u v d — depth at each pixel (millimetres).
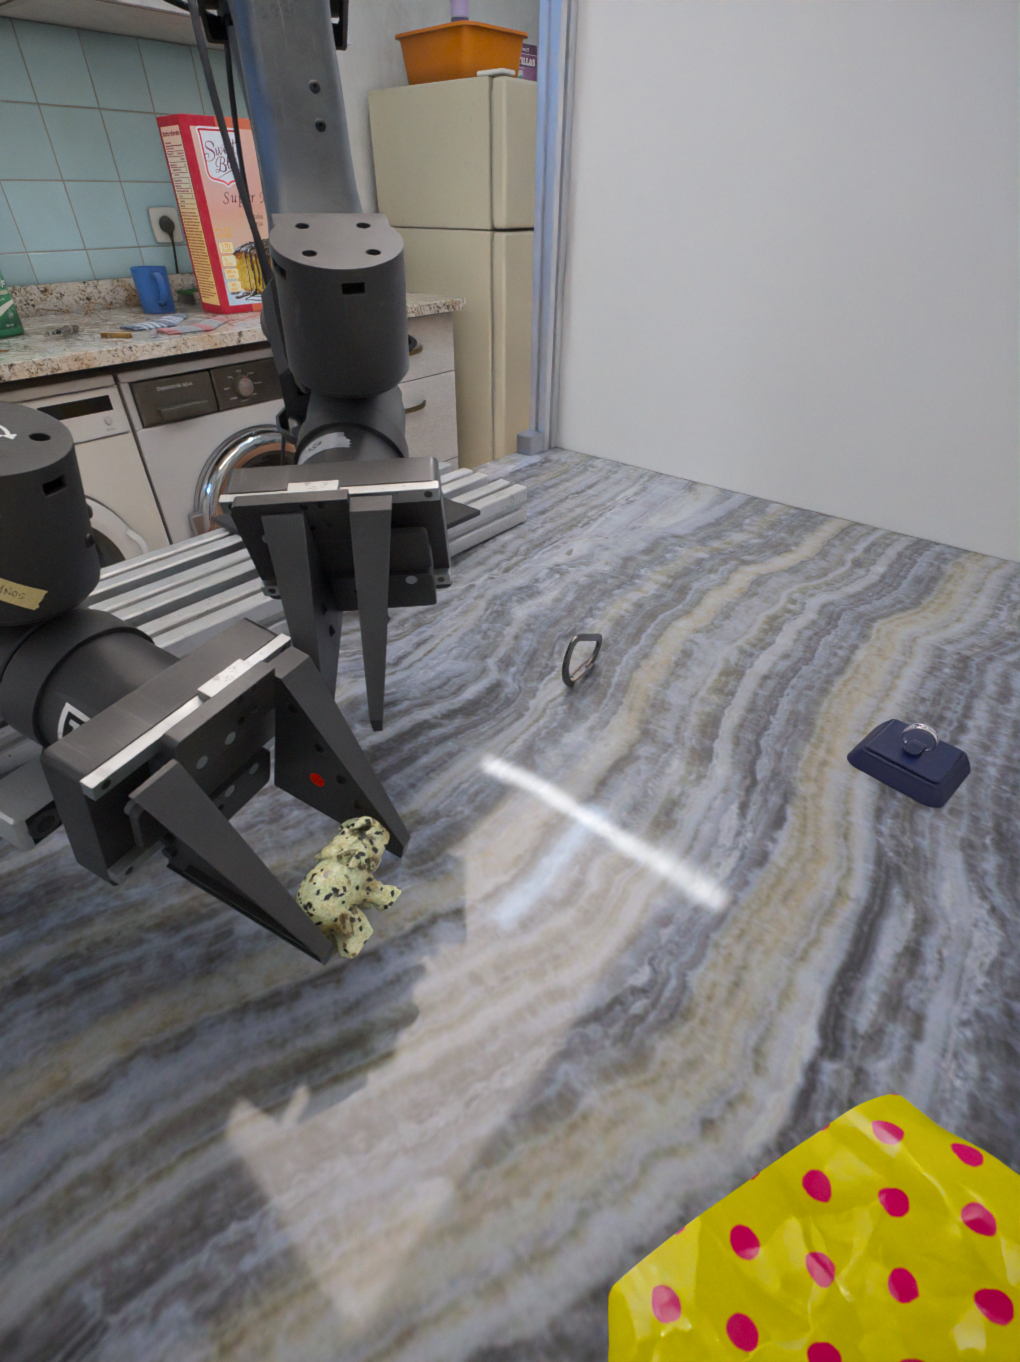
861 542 695
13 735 416
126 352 1396
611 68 688
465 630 553
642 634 549
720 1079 272
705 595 602
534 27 2608
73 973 309
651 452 863
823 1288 216
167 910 336
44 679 246
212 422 1655
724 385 762
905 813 390
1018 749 435
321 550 311
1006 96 518
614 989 303
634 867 358
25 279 1705
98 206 1763
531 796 400
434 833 377
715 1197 240
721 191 674
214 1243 229
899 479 690
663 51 651
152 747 228
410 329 2015
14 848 368
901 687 490
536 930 327
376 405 348
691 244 716
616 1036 286
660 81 665
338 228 301
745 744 439
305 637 293
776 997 300
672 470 855
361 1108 263
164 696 242
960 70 528
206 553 584
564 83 714
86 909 337
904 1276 212
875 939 324
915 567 648
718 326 737
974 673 504
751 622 564
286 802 396
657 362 802
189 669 255
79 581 251
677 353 781
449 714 464
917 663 515
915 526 701
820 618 570
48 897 343
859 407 683
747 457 784
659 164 700
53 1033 287
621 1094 268
